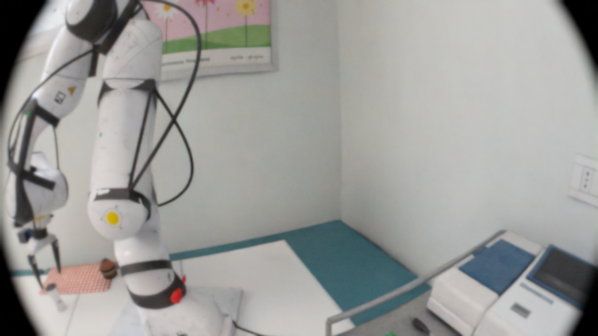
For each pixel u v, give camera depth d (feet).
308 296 2.182
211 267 2.587
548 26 0.968
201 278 2.400
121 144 1.148
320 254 2.815
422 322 0.999
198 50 1.060
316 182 3.620
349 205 3.669
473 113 1.742
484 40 1.479
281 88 3.118
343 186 3.747
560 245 1.134
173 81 2.604
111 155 1.111
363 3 2.618
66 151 2.224
